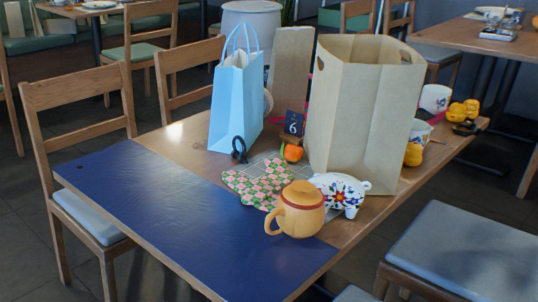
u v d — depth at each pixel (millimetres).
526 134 2907
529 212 2201
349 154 999
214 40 1991
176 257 865
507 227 1369
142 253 1986
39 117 3390
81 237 1461
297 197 867
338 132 974
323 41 1135
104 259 1366
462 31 2476
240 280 806
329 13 3614
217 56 2027
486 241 1312
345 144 987
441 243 1308
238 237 915
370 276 1832
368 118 956
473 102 1393
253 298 768
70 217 1509
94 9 3301
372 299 1123
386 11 3117
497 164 2568
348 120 959
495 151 2770
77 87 1584
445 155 1210
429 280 1209
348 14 2770
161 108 1883
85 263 1936
